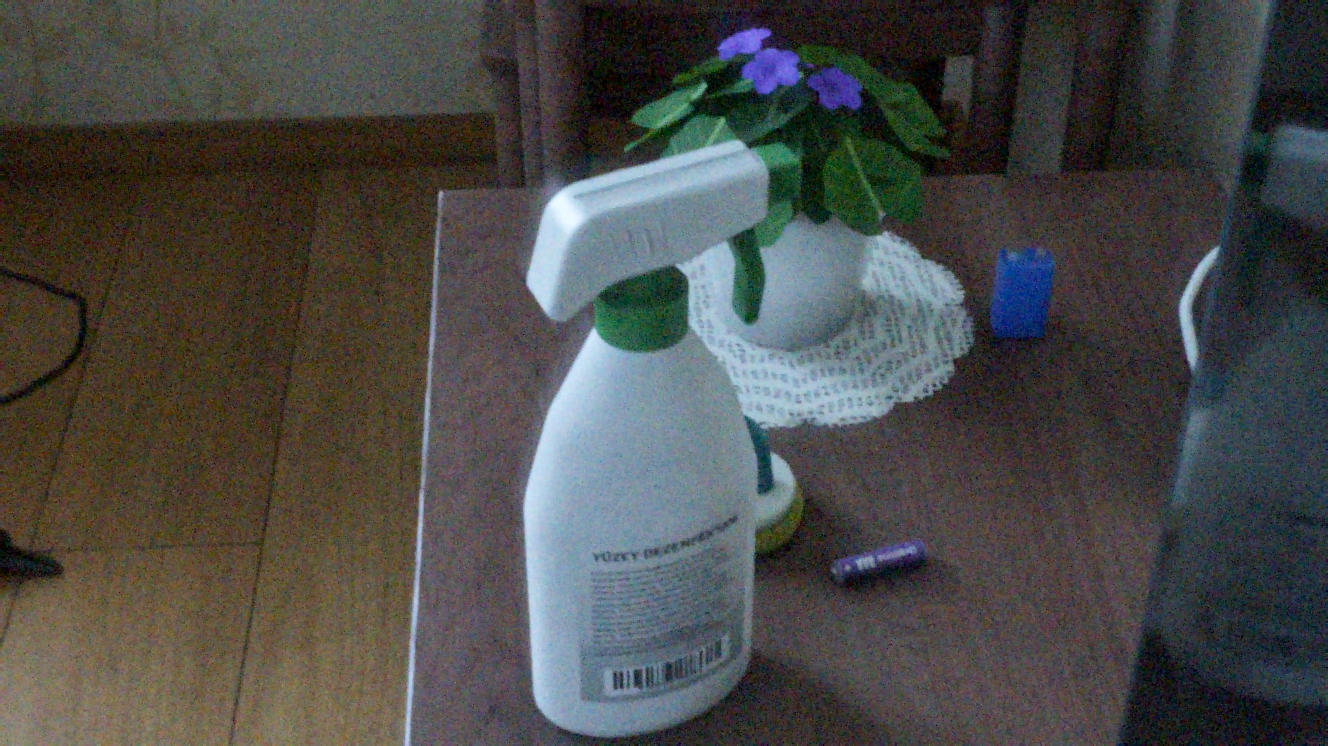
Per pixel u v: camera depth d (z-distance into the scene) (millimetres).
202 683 1491
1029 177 1133
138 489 1676
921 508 897
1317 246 411
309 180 2087
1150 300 1032
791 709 795
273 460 1708
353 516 1648
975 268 1057
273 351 1838
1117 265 1059
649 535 718
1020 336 1004
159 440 1730
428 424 946
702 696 783
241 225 2015
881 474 916
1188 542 504
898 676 811
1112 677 810
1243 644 465
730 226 673
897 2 1275
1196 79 1320
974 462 923
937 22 1305
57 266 1953
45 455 1712
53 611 1554
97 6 1982
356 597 1568
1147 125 1433
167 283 1929
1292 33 421
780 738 783
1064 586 855
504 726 788
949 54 1320
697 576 740
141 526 1637
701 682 778
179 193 2065
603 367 691
